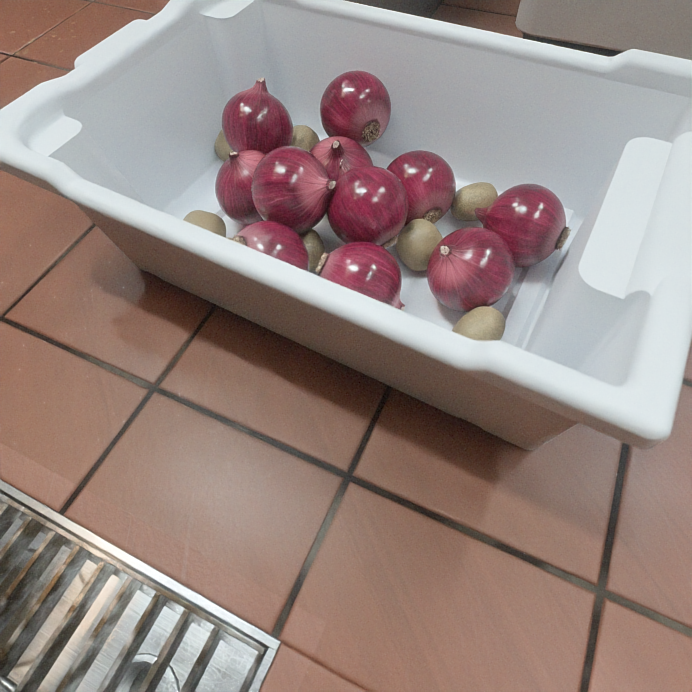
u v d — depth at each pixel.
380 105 0.487
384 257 0.401
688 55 0.584
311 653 0.317
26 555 0.461
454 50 0.458
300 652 0.319
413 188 0.455
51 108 0.406
